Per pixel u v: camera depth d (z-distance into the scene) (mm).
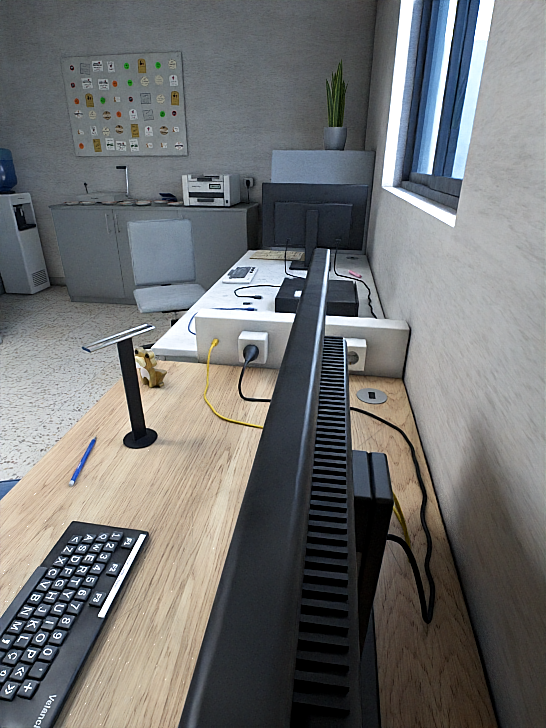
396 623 513
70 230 3639
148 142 3703
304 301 318
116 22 3327
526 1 478
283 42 3236
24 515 662
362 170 2439
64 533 615
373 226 2257
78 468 756
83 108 3647
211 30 3266
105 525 632
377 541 319
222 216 3399
